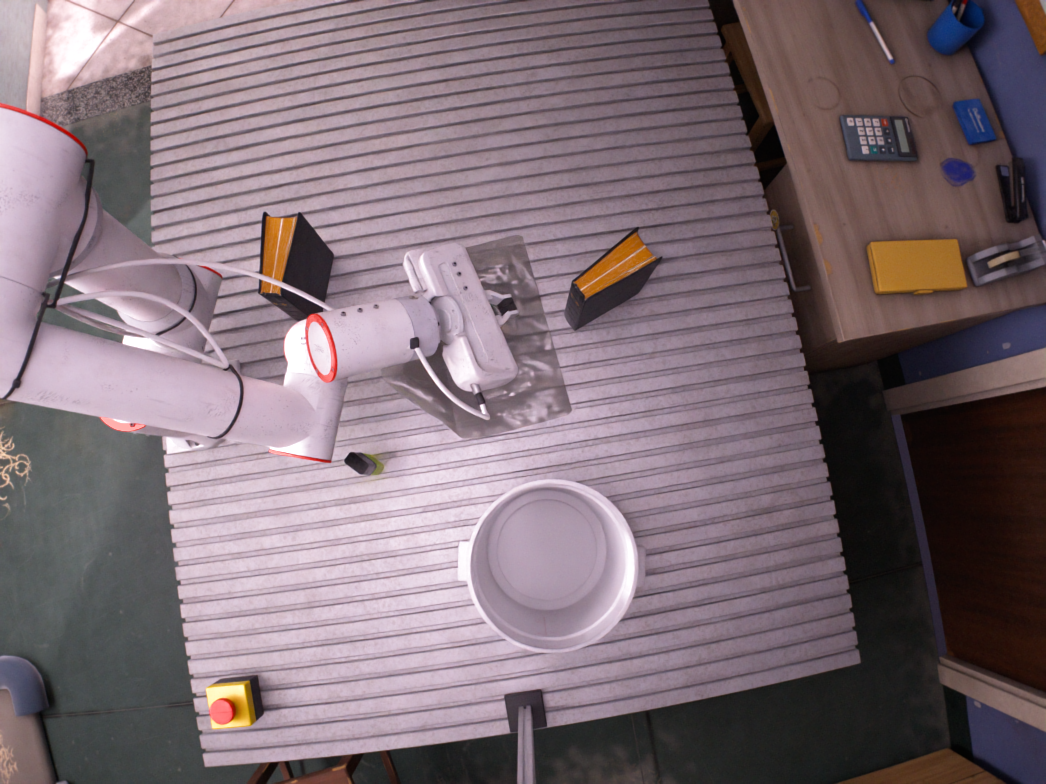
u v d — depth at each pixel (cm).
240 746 98.5
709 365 106.8
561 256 108.7
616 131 112.1
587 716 97.8
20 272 47.2
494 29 115.3
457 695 98.5
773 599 100.1
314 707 98.3
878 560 174.3
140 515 177.9
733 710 169.0
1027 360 121.3
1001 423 136.7
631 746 167.9
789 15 116.5
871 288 108.4
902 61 115.1
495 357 80.2
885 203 110.7
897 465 178.0
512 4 115.8
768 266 109.2
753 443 103.7
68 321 186.5
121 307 73.6
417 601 100.6
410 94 113.1
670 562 101.1
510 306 85.6
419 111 112.6
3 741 163.9
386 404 105.1
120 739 168.6
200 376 64.1
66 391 52.8
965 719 158.4
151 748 168.3
